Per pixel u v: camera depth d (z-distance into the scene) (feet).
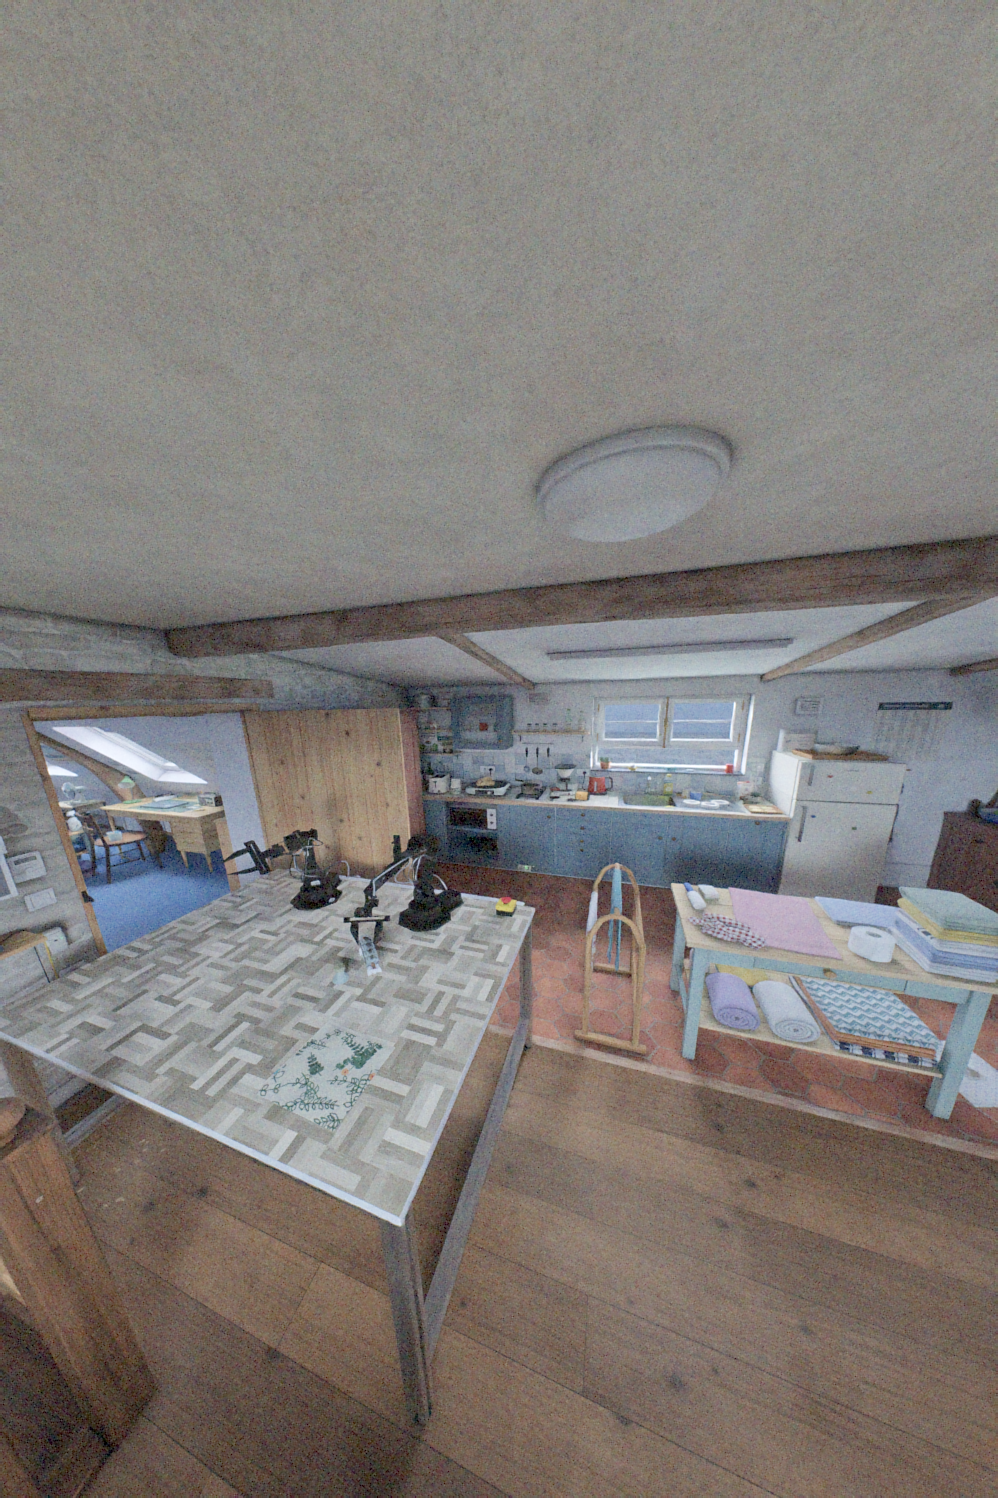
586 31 0.737
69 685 5.269
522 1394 3.060
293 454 1.966
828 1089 5.332
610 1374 3.139
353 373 1.491
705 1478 2.714
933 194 0.994
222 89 0.795
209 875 12.554
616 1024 6.473
